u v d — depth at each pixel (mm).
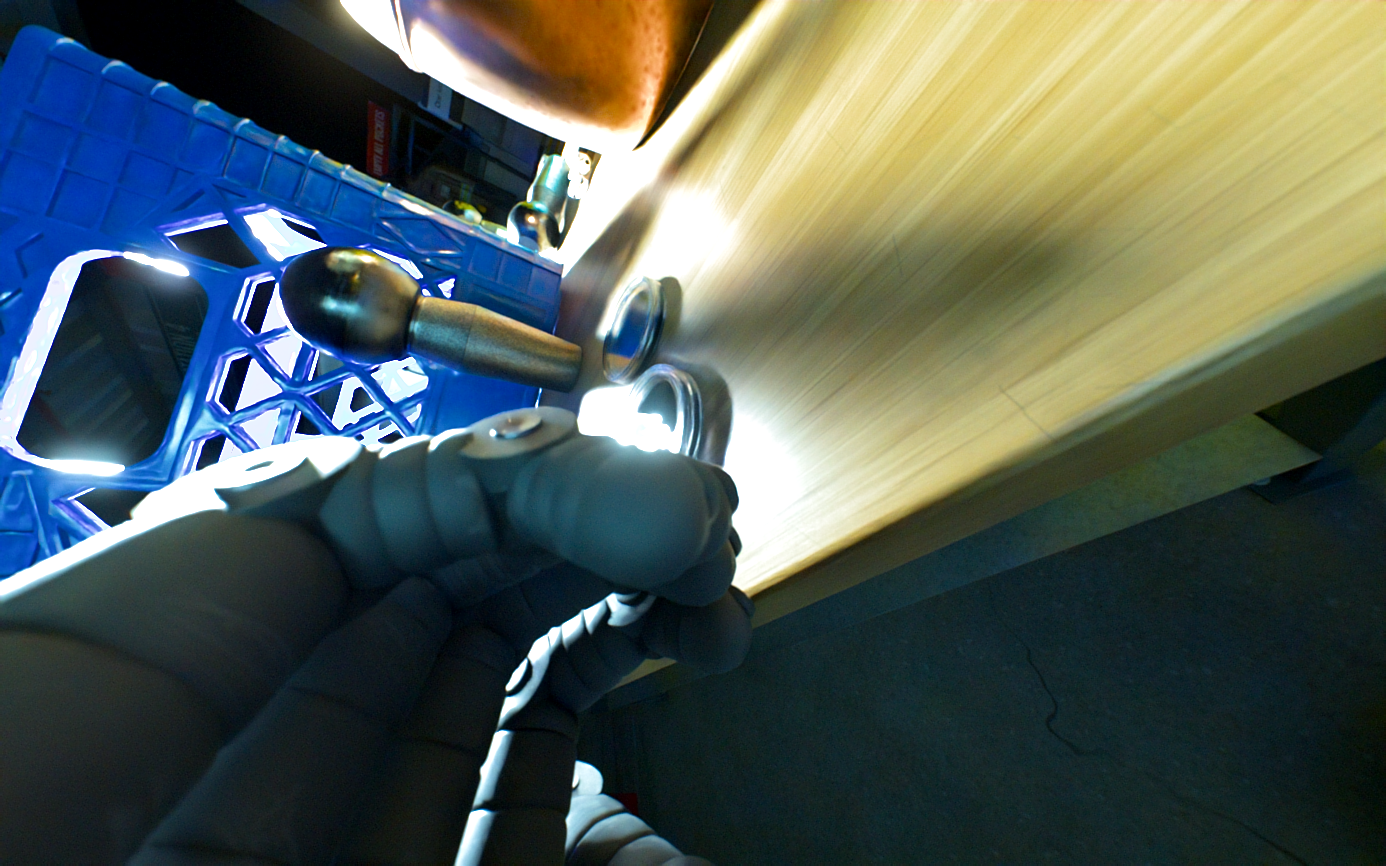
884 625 813
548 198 426
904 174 68
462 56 166
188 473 208
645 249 178
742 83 131
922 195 64
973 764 646
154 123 198
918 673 742
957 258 57
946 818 660
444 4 146
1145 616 530
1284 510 461
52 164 180
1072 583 595
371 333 170
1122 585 553
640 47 166
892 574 608
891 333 63
